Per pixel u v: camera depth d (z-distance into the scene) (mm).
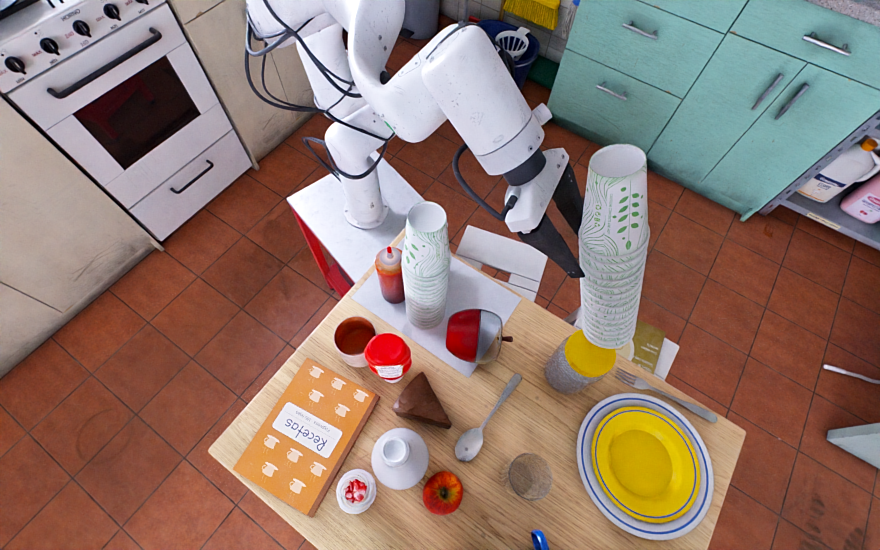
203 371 1535
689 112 1667
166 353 1561
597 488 710
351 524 691
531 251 1277
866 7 1161
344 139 883
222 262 1738
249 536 1310
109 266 1565
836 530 1363
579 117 1974
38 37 1068
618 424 755
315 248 1402
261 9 572
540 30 2259
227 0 1407
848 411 1537
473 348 739
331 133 887
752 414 1522
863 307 1730
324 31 718
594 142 2096
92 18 1139
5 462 1383
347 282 1541
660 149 1857
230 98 1615
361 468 729
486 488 721
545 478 730
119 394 1490
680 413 767
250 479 708
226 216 1841
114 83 1266
